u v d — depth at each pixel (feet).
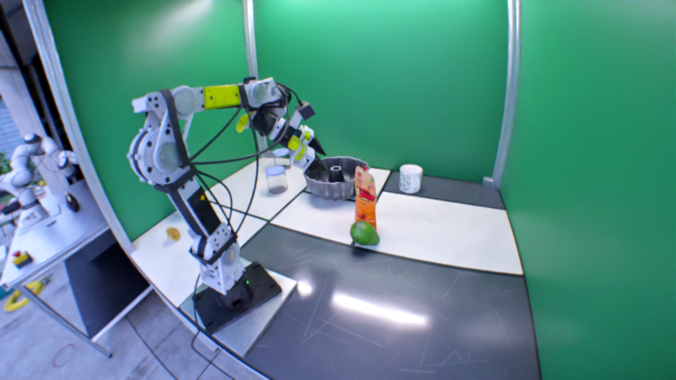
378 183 3.208
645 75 0.437
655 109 0.412
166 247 2.068
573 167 1.042
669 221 0.348
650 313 0.340
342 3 2.649
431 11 2.281
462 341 1.151
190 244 2.144
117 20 1.412
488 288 1.494
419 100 2.922
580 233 0.878
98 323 2.517
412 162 3.370
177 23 2.128
